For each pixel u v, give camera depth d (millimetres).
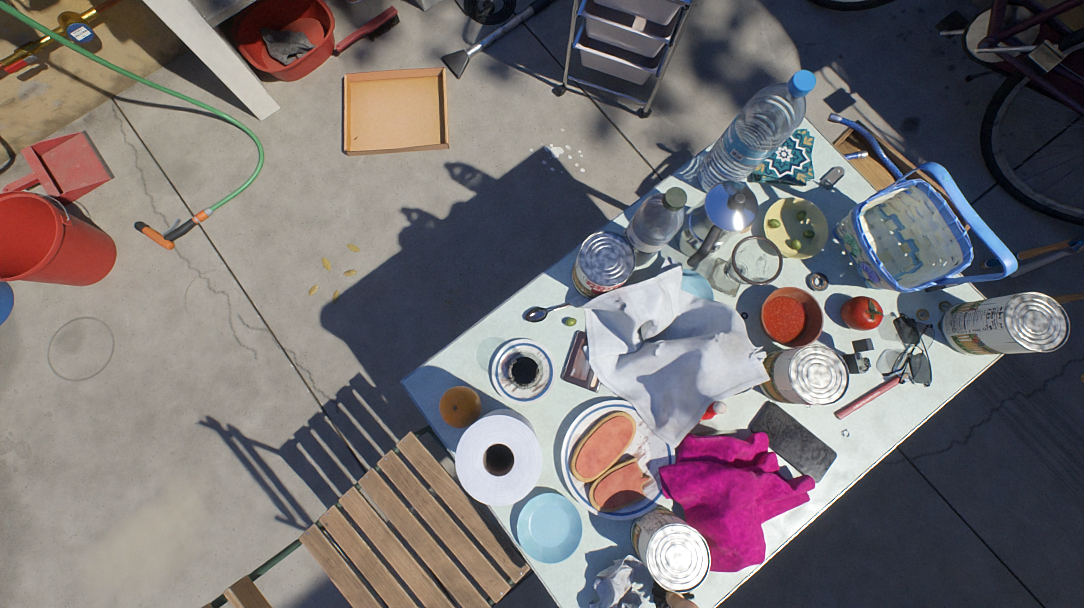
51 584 1586
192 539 1602
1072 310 1695
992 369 1662
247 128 1837
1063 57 1404
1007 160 1799
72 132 1877
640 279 979
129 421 1675
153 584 1579
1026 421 1630
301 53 1905
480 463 698
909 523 1577
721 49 1903
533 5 1906
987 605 1533
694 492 849
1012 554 1558
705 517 842
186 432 1665
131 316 1742
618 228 999
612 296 880
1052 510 1580
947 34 1711
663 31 1609
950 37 1727
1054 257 1676
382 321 1725
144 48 1831
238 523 1608
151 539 1604
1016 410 1637
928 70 1871
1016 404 1641
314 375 1694
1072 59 1497
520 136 1847
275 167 1840
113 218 1811
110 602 1572
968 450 1616
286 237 1788
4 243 1634
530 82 1889
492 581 1153
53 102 1793
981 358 940
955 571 1550
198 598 1569
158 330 1731
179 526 1610
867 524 1578
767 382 899
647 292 870
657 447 908
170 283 1762
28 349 1726
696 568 772
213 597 1569
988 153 1741
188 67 1923
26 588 1585
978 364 938
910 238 948
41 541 1610
